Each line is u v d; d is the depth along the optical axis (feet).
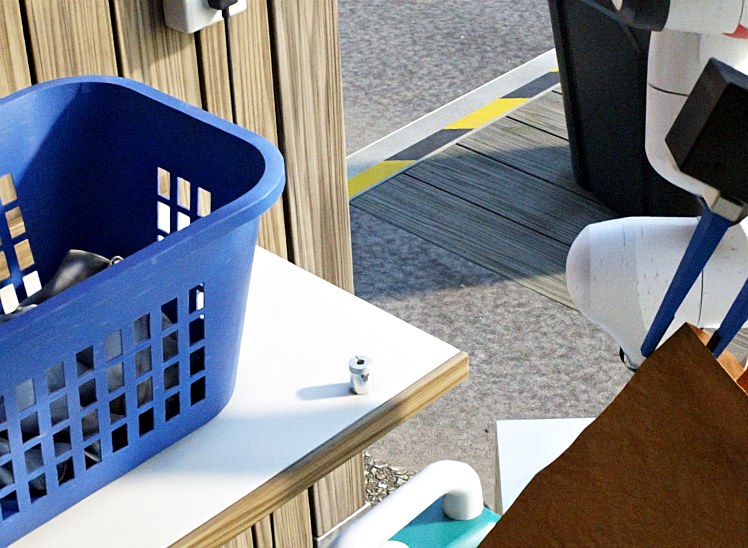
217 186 5.202
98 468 4.851
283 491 4.965
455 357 5.456
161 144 5.358
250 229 4.853
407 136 13.043
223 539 4.826
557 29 11.409
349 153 12.833
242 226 4.792
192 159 5.256
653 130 4.649
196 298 5.486
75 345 4.465
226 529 4.818
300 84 6.892
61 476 4.906
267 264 6.019
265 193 4.727
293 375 5.409
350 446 5.147
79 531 4.760
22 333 4.179
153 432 4.981
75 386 4.559
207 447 5.092
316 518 8.259
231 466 5.006
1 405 4.975
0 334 4.149
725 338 3.037
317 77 6.958
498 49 14.436
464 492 4.485
